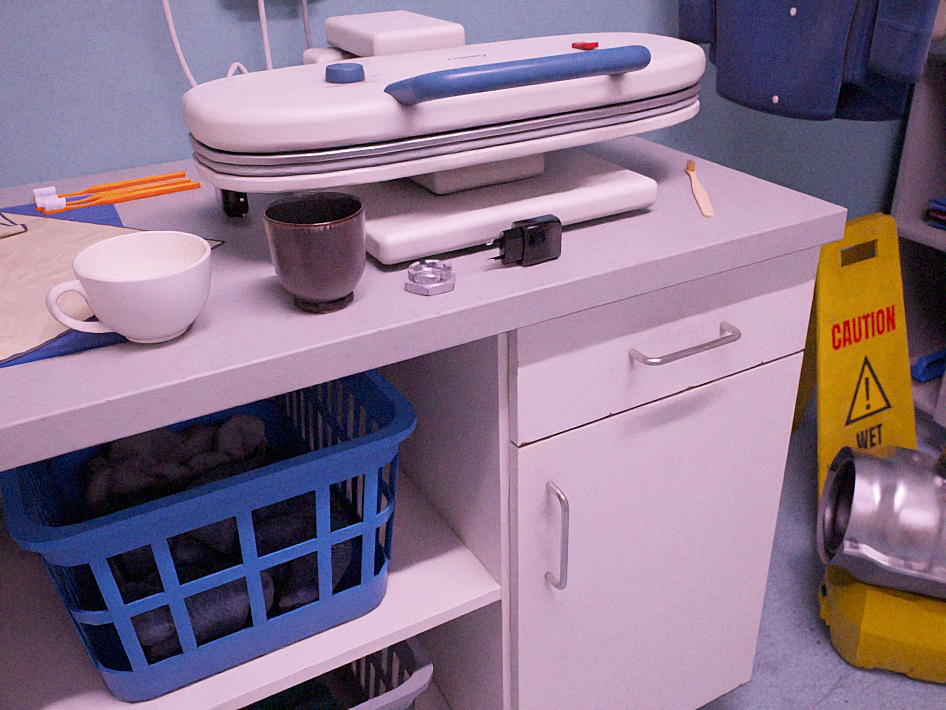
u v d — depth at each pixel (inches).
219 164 33.77
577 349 37.05
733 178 44.97
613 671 47.54
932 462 56.41
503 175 39.53
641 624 47.08
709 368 41.60
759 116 70.40
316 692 50.96
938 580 53.84
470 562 43.31
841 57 48.97
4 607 41.33
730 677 53.78
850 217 80.70
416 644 44.21
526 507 39.30
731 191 43.19
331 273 31.00
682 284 38.54
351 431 53.72
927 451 82.89
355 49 43.06
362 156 34.01
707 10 56.26
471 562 43.30
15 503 31.87
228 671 37.70
